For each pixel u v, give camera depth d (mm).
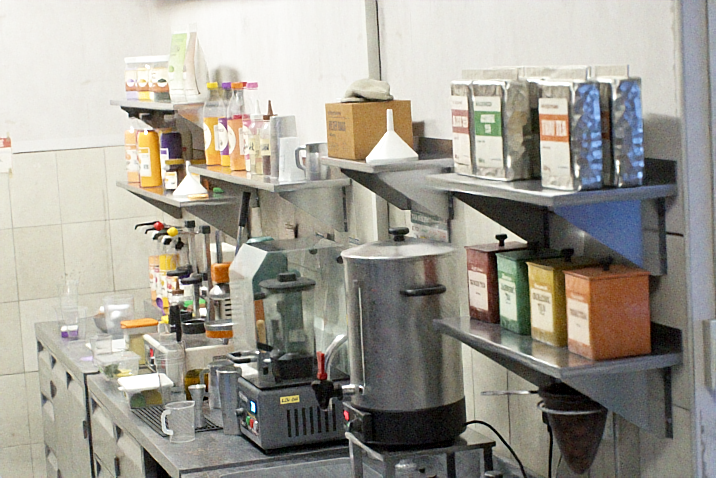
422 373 3456
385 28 4166
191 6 6166
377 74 4221
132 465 4747
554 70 2880
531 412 3522
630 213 2877
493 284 3262
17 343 6883
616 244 2875
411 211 4089
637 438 3068
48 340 6230
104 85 6890
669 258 2889
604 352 2845
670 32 2813
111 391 5132
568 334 2935
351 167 3870
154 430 4559
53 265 6898
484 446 3511
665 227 2887
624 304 2847
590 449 2986
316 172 4508
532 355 2925
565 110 2792
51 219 6876
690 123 2808
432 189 3830
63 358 5882
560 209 2835
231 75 5692
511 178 3072
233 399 4428
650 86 2896
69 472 6019
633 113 2805
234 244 5868
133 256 6999
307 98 4864
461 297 3844
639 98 2808
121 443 4923
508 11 3441
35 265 6874
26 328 6888
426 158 3813
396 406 3464
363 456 4133
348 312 3525
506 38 3463
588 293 2836
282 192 4530
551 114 2842
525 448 3570
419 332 3445
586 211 2851
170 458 4230
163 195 5800
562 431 2977
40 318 6902
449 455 3735
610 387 2899
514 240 3522
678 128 2817
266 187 4534
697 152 2818
